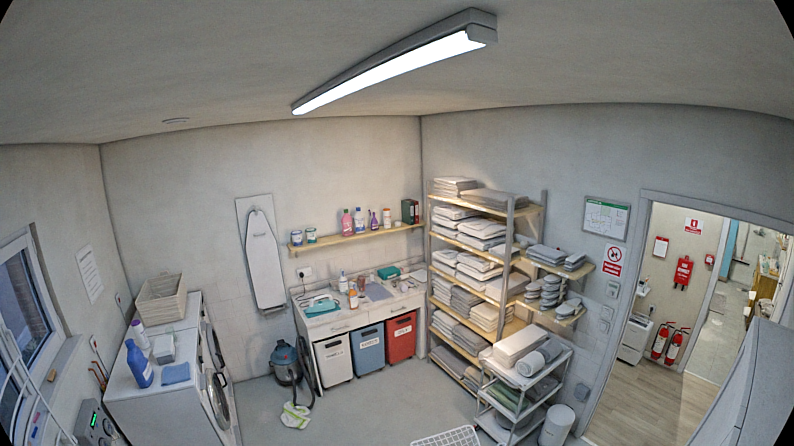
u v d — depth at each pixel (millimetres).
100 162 1880
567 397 2122
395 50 688
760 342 329
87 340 1262
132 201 2101
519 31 572
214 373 1884
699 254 2172
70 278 1234
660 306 2585
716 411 410
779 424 122
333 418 2500
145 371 1323
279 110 1917
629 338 2684
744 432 184
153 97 873
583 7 403
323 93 1212
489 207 2171
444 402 2653
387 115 3128
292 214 2866
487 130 2525
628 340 2695
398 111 2709
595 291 1867
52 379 754
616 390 2405
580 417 2003
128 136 1855
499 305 2163
